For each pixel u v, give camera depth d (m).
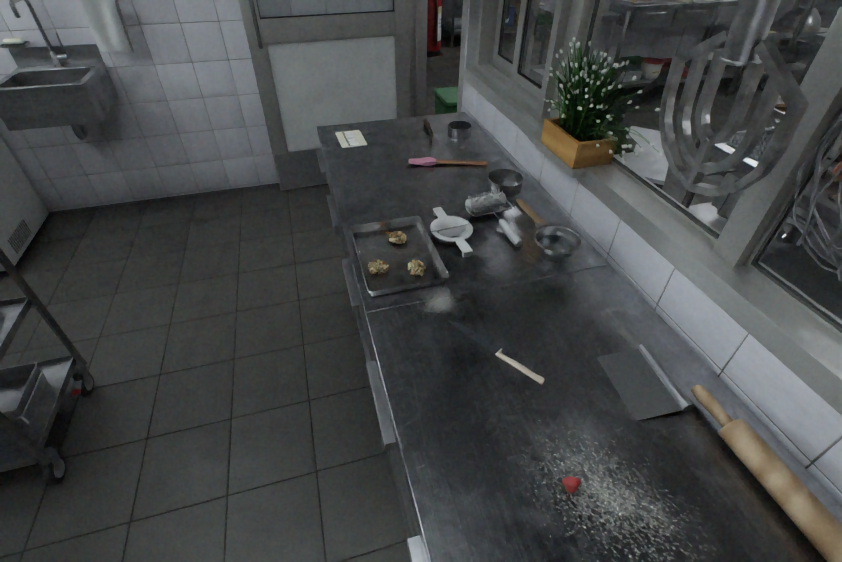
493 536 0.665
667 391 0.854
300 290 2.279
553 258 1.139
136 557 1.355
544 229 1.192
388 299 1.054
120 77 2.482
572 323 1.000
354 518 1.446
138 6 2.313
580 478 0.733
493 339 0.962
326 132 1.795
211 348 1.982
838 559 0.616
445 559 0.641
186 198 2.957
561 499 0.707
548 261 1.171
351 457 1.603
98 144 2.658
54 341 2.003
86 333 2.042
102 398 1.780
